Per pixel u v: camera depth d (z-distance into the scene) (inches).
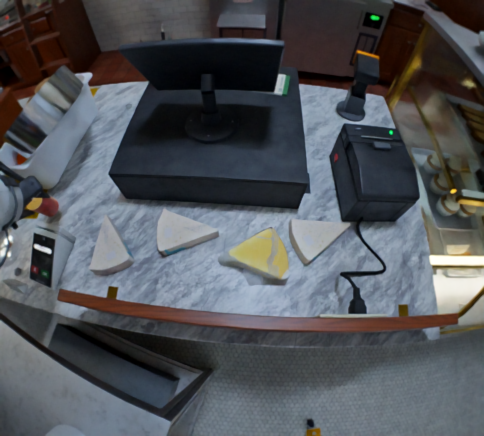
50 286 18.64
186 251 20.94
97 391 17.35
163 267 20.34
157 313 14.13
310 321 13.95
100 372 38.30
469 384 42.62
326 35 67.13
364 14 58.18
